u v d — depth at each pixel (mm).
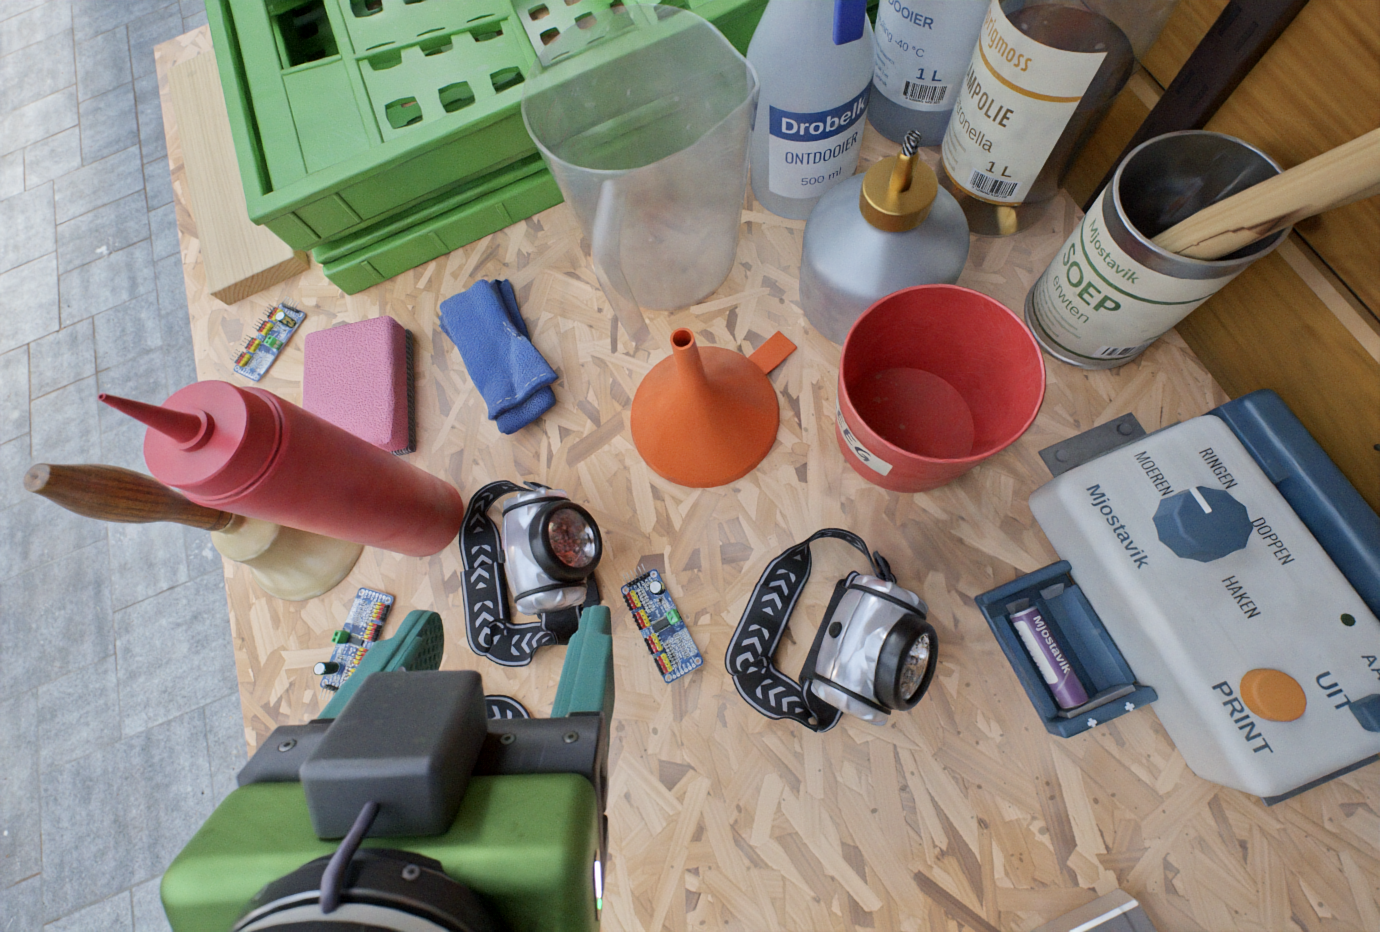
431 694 158
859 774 325
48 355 1739
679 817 329
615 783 338
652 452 380
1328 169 215
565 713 197
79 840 1317
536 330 433
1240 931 286
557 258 450
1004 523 354
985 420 354
